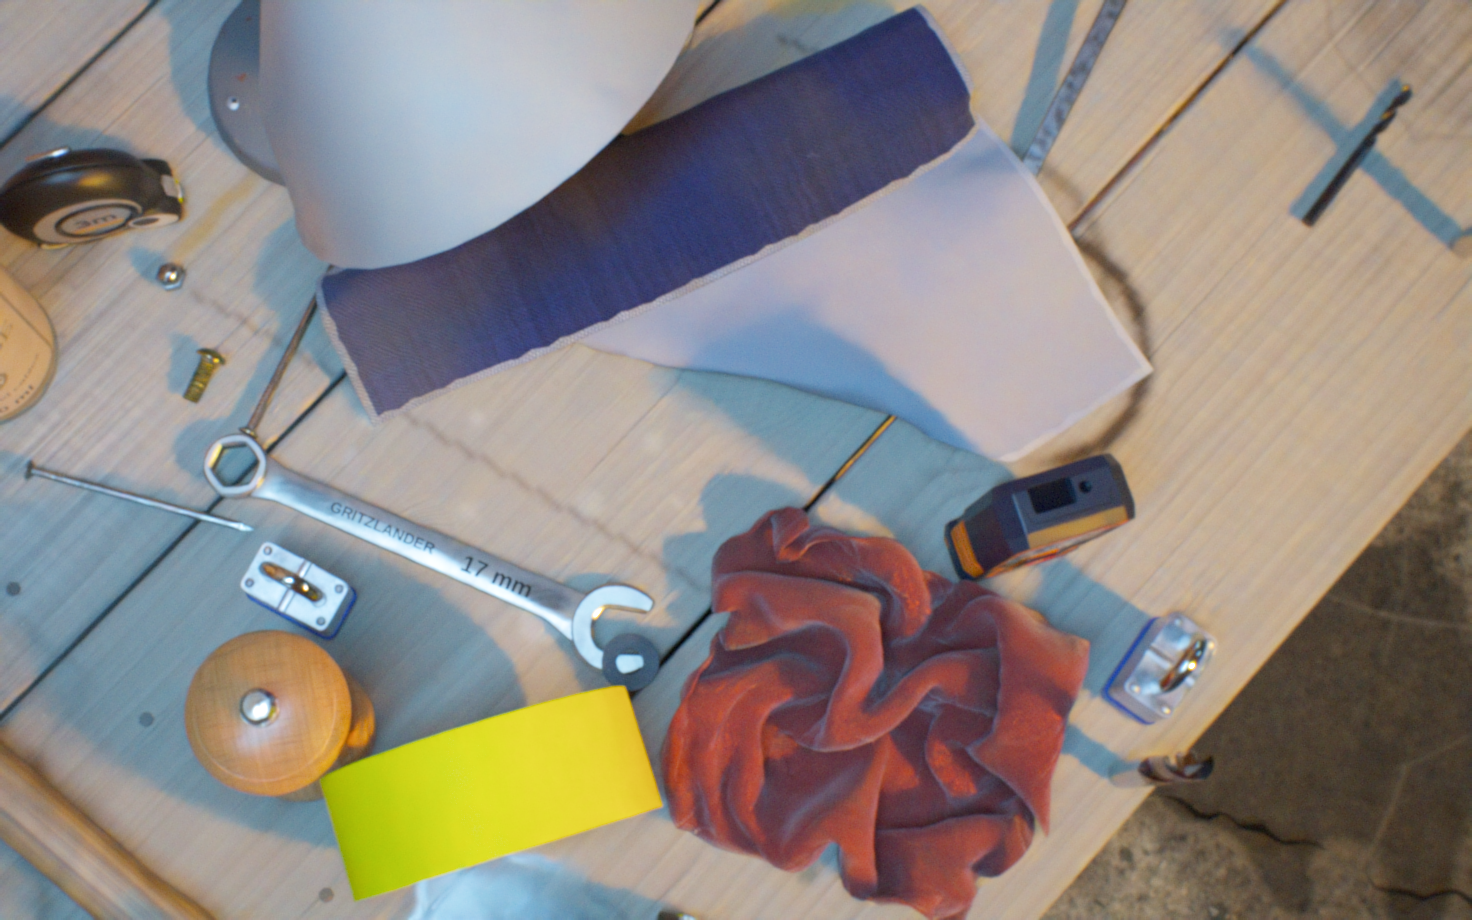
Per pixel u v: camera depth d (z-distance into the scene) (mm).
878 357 853
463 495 859
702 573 853
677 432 865
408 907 825
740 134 866
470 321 855
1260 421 869
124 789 833
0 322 781
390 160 641
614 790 732
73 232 856
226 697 710
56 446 862
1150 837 1601
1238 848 1600
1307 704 1623
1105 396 868
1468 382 873
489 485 860
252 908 824
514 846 710
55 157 827
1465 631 1635
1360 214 887
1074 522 753
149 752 836
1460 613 1638
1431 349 876
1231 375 872
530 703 842
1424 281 882
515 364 863
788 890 828
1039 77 898
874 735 806
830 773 831
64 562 852
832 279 865
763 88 869
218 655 718
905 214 873
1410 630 1635
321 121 648
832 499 860
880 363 852
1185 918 1589
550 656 846
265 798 833
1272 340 876
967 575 835
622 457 863
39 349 839
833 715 805
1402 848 1601
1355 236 885
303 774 711
